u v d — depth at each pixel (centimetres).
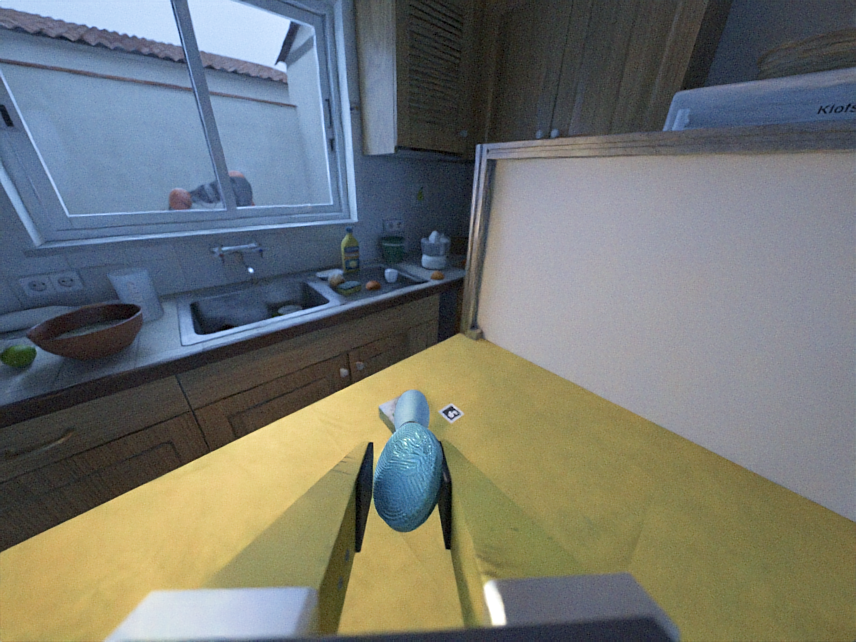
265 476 55.9
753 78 97.8
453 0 122.1
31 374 69.2
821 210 44.2
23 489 66.7
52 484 70.0
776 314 50.8
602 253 69.5
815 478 52.4
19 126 86.7
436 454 10.8
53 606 37.7
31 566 41.5
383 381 83.2
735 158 49.4
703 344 59.7
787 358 51.2
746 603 39.9
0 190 82.8
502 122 139.4
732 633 37.1
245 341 87.1
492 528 7.0
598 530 48.5
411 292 126.9
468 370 89.1
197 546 44.8
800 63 67.8
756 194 48.8
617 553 45.5
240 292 122.2
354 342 118.1
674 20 87.7
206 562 43.0
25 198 91.7
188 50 104.7
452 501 9.2
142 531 46.4
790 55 68.8
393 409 68.1
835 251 44.2
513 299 92.6
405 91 122.3
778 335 51.3
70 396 65.2
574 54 109.5
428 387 81.3
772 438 55.5
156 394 78.4
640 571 43.3
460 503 8.0
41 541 44.4
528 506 52.0
